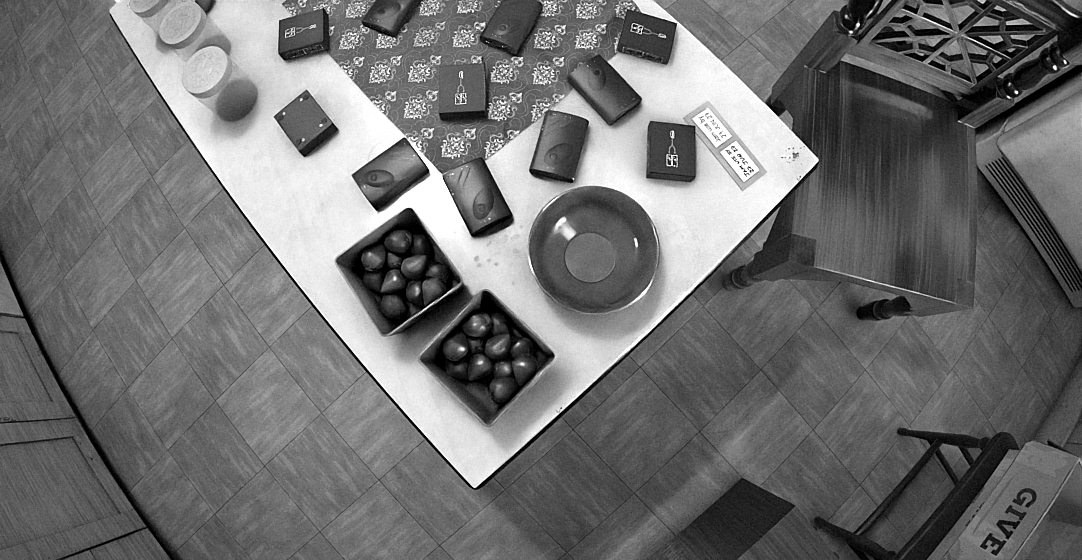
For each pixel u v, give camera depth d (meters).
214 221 1.497
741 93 0.746
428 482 1.407
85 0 1.619
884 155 1.061
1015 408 1.428
